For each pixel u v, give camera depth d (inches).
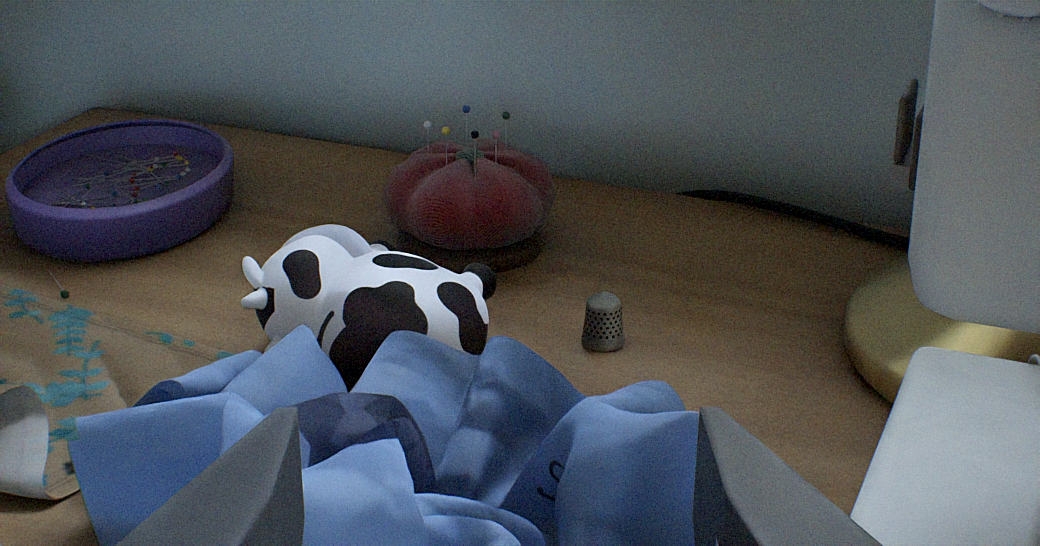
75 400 25.02
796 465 23.49
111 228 29.24
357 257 25.59
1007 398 18.38
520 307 28.10
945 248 13.78
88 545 21.61
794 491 4.33
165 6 36.32
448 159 29.62
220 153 32.68
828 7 30.73
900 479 16.83
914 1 30.09
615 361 26.34
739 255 30.10
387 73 34.83
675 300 28.37
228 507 4.23
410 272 24.88
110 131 33.37
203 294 28.51
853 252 30.24
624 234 30.95
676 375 25.92
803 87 31.50
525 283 28.97
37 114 38.83
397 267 24.98
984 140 13.28
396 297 24.35
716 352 26.63
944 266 13.84
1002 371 18.95
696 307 28.13
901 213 31.70
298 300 24.77
